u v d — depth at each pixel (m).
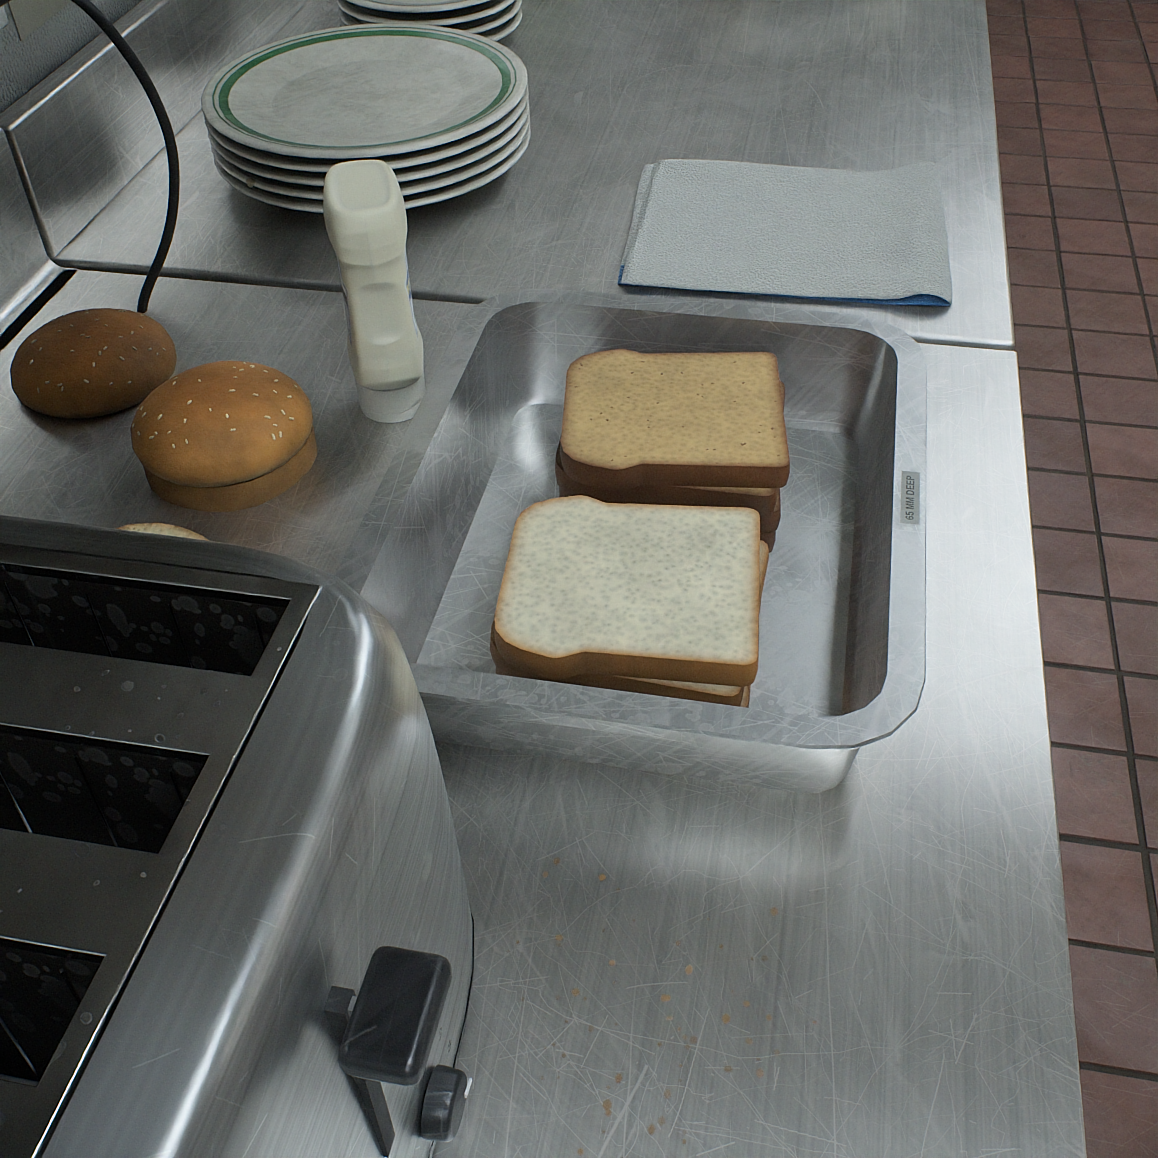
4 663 0.375
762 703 0.608
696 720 0.518
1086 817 1.643
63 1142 0.273
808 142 1.053
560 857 0.548
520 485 0.732
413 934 0.396
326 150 0.916
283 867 0.323
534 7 1.293
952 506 0.712
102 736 0.354
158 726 0.356
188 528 0.712
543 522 0.620
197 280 0.910
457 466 0.696
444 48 1.067
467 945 0.479
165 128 0.819
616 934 0.521
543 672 0.562
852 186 0.979
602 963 0.511
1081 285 2.592
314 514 0.719
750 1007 0.496
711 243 0.922
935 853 0.546
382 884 0.364
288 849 0.327
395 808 0.373
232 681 0.368
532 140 1.067
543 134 1.075
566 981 0.506
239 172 0.964
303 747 0.351
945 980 0.503
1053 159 3.007
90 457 0.762
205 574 0.401
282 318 0.871
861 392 0.744
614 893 0.535
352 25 1.094
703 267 0.896
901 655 0.542
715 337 0.747
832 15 1.259
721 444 0.662
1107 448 2.201
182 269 0.923
